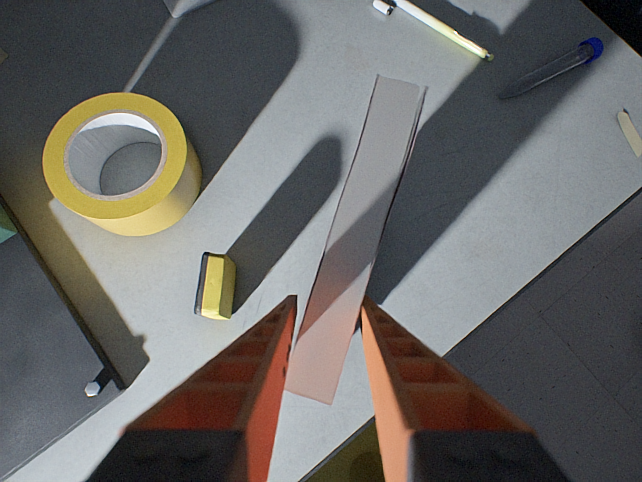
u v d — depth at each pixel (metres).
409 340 0.116
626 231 1.356
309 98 0.416
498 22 0.447
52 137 0.341
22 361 0.334
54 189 0.330
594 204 0.398
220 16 0.437
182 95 0.412
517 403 1.210
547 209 0.395
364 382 0.350
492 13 0.450
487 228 0.388
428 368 0.099
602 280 1.312
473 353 1.241
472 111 0.419
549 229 0.390
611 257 1.332
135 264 0.368
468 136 0.412
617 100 0.428
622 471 1.176
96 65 0.417
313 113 0.412
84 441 0.331
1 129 0.396
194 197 0.380
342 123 0.411
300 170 0.396
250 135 0.404
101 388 0.329
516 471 0.059
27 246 0.357
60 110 0.403
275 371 0.104
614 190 0.403
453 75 0.429
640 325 1.281
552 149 0.411
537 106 0.423
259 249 0.376
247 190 0.389
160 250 0.372
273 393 0.100
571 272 1.315
